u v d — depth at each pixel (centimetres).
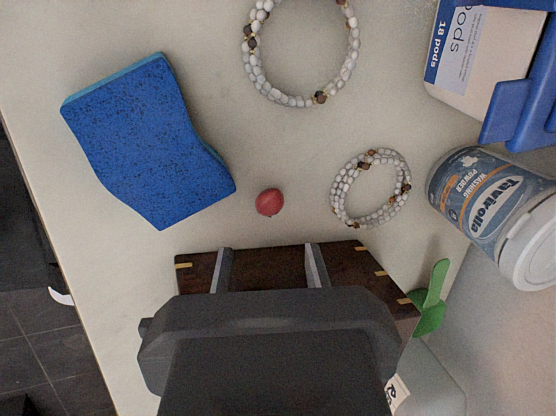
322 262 21.0
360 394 12.6
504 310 41.8
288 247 33.2
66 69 20.5
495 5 19.4
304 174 29.9
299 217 32.2
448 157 33.0
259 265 30.3
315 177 30.4
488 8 21.2
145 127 21.0
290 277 29.6
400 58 27.0
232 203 29.1
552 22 17.8
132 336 33.5
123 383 36.7
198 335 14.9
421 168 33.8
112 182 22.2
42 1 18.6
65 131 22.2
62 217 25.1
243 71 23.8
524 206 26.1
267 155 27.8
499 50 21.0
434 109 30.6
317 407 11.9
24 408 142.0
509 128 20.5
